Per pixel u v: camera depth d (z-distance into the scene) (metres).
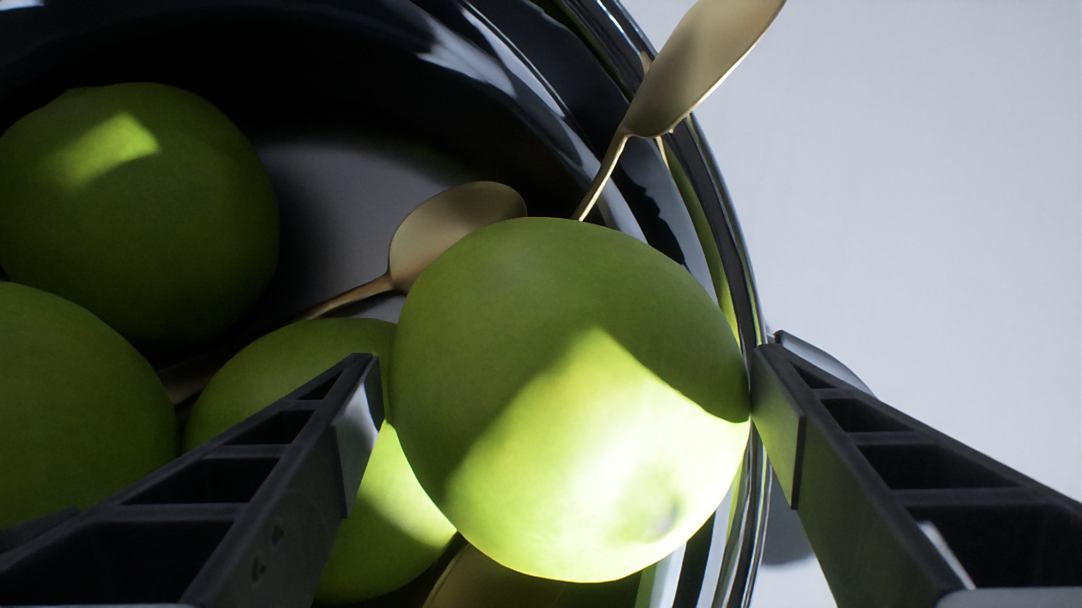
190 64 0.225
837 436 0.107
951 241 0.228
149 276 0.185
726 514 0.185
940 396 0.219
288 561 0.099
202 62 0.225
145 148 0.182
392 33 0.199
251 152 0.207
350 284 0.237
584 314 0.121
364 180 0.243
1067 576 0.090
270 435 0.119
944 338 0.222
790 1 0.247
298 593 0.102
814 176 0.234
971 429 0.217
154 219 0.182
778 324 0.226
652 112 0.162
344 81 0.230
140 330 0.191
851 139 0.236
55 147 0.178
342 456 0.120
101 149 0.179
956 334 0.222
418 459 0.133
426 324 0.131
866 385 0.204
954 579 0.077
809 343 0.202
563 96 0.202
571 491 0.120
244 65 0.227
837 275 0.228
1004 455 0.215
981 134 0.234
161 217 0.183
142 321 0.190
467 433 0.121
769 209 0.233
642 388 0.120
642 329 0.122
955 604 0.074
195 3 0.203
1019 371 0.219
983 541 0.092
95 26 0.203
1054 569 0.091
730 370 0.135
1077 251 0.224
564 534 0.124
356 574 0.162
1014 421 0.216
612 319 0.122
